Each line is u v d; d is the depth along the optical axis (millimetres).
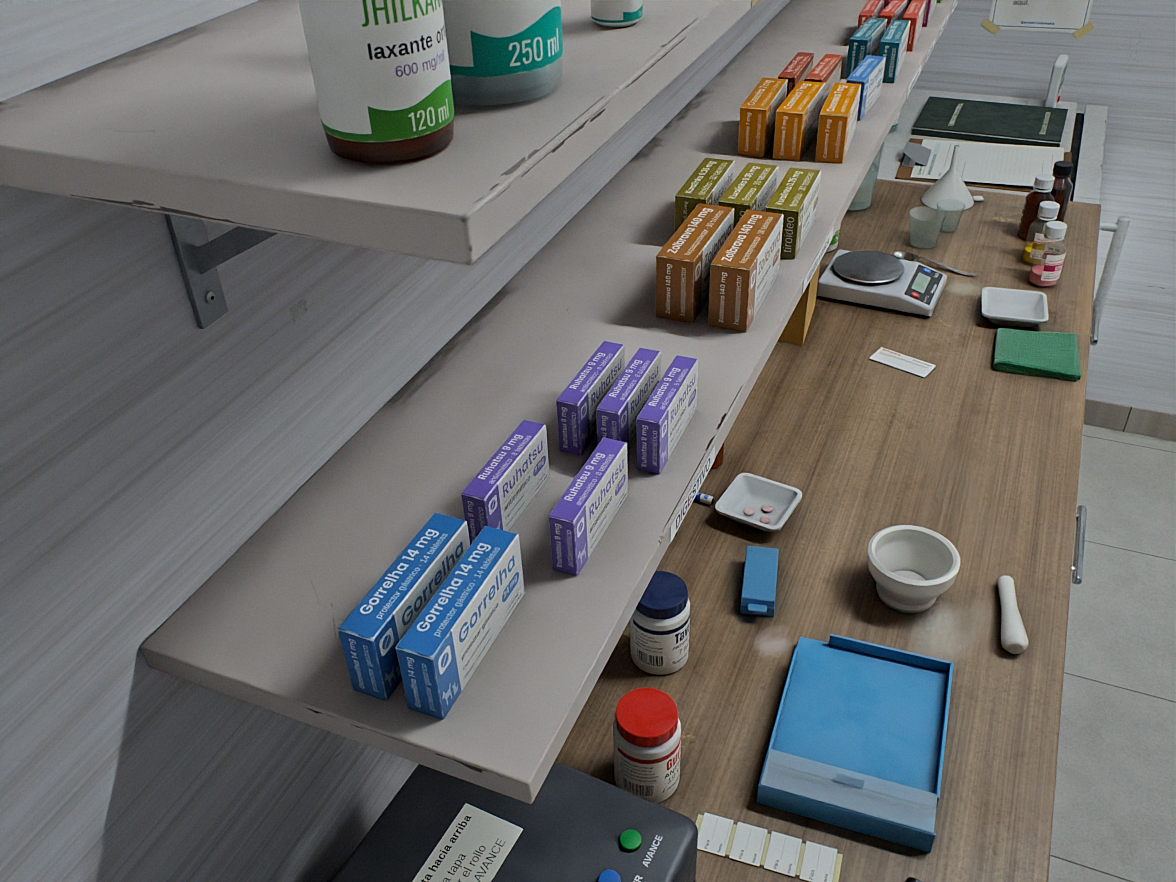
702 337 848
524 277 946
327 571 640
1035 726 986
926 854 885
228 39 513
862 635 1086
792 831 906
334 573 638
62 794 567
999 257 1757
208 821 695
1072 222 1854
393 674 556
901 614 1107
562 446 727
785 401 1437
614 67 454
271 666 580
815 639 1083
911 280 1635
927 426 1378
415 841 755
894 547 1139
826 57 1275
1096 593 2356
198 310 578
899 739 965
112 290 526
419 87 358
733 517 1211
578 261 967
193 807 677
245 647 592
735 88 1349
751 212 902
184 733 652
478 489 629
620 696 1033
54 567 529
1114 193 2514
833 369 1498
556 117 406
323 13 341
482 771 523
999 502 1248
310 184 360
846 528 1221
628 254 975
